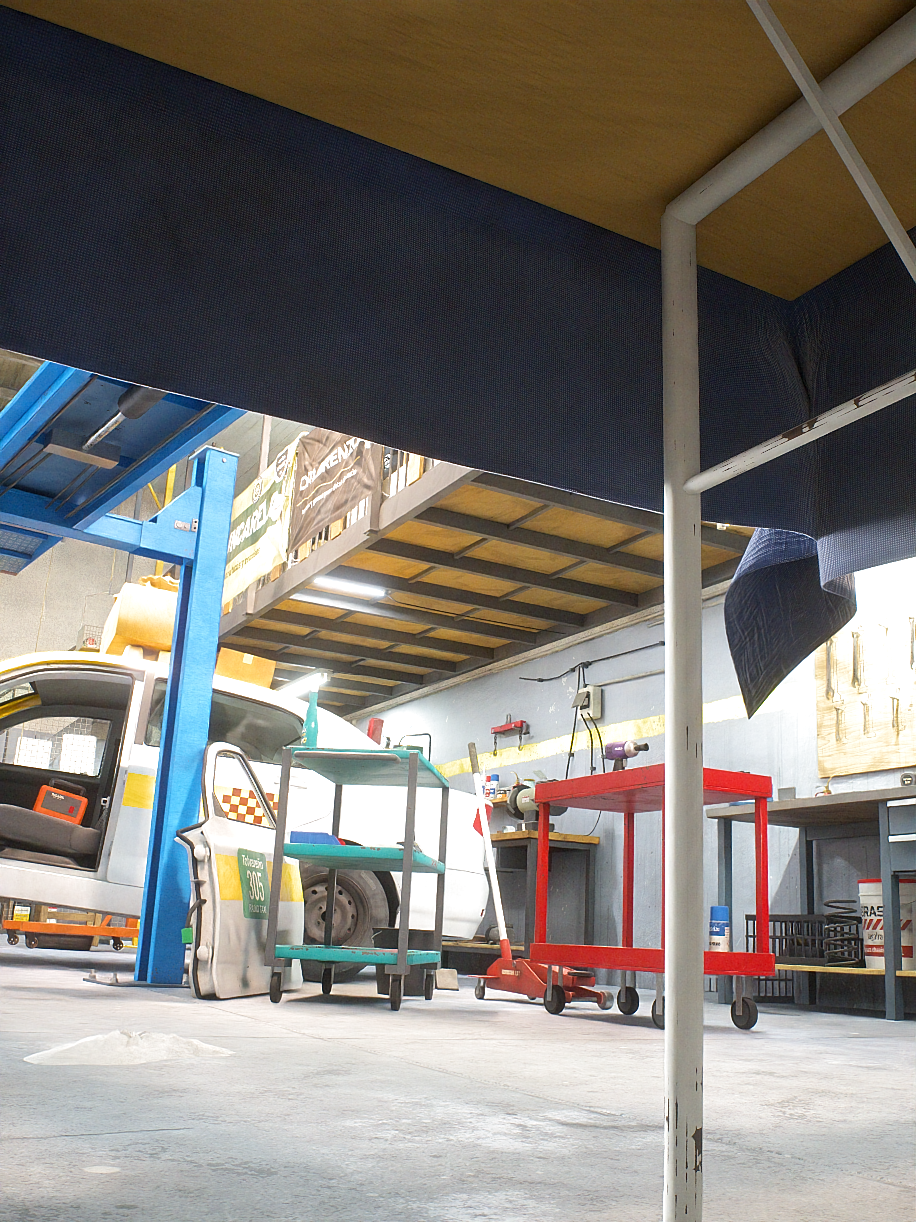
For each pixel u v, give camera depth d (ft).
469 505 19.800
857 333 2.500
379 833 18.727
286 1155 4.147
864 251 2.405
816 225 2.328
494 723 29.017
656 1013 11.512
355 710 36.793
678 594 2.119
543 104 2.031
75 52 1.957
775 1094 6.588
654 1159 4.423
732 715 21.229
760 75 1.929
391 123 2.101
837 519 2.390
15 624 43.244
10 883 16.770
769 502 2.402
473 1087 6.355
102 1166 3.751
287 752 13.239
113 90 1.992
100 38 1.917
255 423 39.049
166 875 14.595
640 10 1.806
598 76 1.955
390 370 2.125
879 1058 9.094
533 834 23.447
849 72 1.839
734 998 18.322
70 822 18.033
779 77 1.930
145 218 1.959
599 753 24.767
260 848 14.478
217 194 2.039
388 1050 8.142
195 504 15.959
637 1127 5.199
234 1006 11.650
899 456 2.314
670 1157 1.977
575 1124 5.213
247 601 25.863
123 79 1.996
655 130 2.081
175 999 12.138
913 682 17.572
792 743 19.741
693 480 2.121
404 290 2.183
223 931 12.555
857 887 17.914
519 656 28.500
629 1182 3.968
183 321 1.951
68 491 14.746
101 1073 6.014
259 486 25.383
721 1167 4.306
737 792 12.255
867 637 18.561
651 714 23.397
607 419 2.339
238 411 11.202
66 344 1.839
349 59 1.946
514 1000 15.757
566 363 2.329
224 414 11.299
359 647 29.805
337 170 2.183
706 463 2.410
